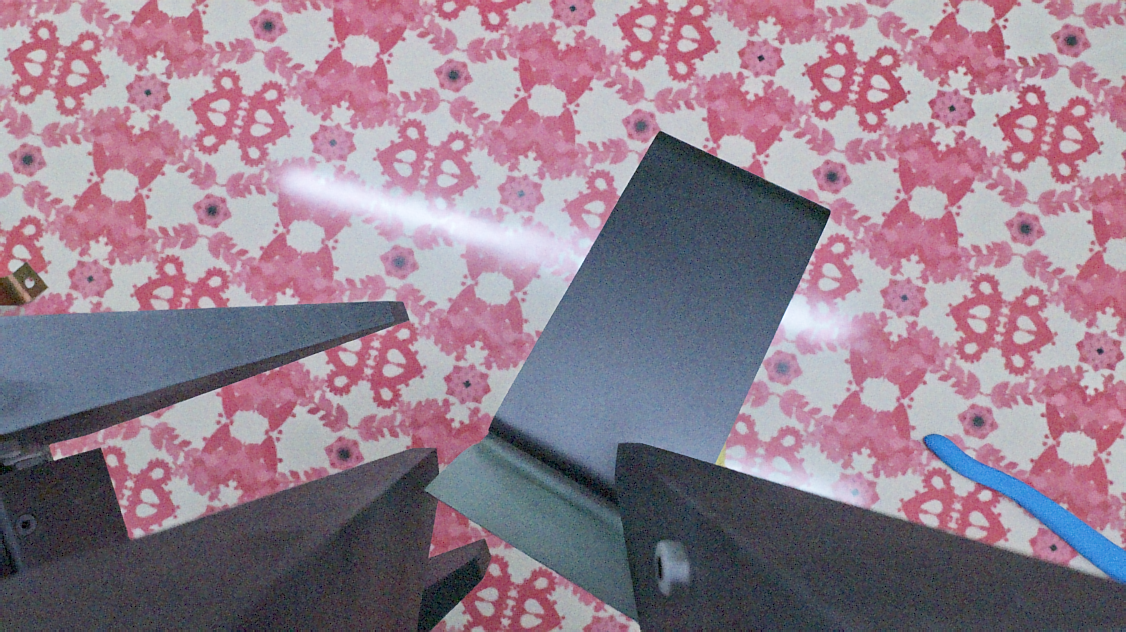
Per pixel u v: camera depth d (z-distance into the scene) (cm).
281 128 31.2
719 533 5.6
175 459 30.4
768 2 31.2
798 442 30.2
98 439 30.5
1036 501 28.7
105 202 31.1
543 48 31.2
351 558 6.0
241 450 30.4
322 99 31.2
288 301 30.7
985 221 30.6
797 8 31.2
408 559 8.9
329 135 31.1
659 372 13.5
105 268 30.9
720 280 14.1
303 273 30.8
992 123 30.8
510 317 30.6
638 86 31.1
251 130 31.2
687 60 31.1
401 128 31.1
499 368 30.5
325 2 31.4
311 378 30.6
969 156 30.7
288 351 11.5
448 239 30.8
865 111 30.9
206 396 30.6
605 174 30.9
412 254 30.8
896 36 31.0
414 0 31.4
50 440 12.5
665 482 7.8
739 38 31.1
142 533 30.3
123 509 30.4
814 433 30.2
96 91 31.3
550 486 13.0
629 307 14.0
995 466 30.0
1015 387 30.2
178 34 31.4
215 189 31.0
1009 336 30.3
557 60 31.2
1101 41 30.9
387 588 7.6
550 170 30.9
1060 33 31.0
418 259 30.8
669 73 31.1
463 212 30.9
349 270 30.8
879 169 30.7
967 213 30.6
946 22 31.1
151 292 30.8
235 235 30.9
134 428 30.5
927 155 30.8
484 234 30.8
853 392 30.2
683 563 6.7
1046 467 30.0
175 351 10.4
